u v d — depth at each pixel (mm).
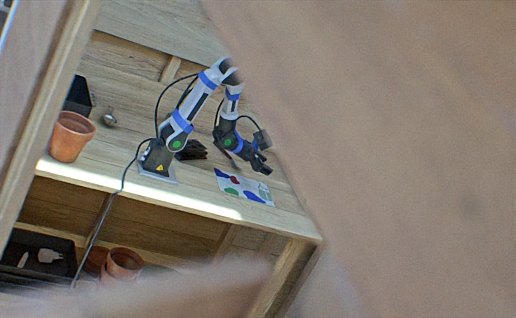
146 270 3308
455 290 353
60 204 3289
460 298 350
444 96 393
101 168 2660
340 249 437
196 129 3202
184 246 3551
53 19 1281
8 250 2991
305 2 544
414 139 405
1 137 1423
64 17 1257
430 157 391
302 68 525
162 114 3131
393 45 441
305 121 504
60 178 2532
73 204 3303
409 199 396
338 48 492
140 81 3037
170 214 3444
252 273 439
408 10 437
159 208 3415
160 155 2755
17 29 1565
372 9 469
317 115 493
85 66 2953
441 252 367
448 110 388
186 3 2917
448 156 379
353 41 479
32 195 3236
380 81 444
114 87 3024
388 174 416
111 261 2937
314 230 2956
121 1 2855
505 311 326
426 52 414
